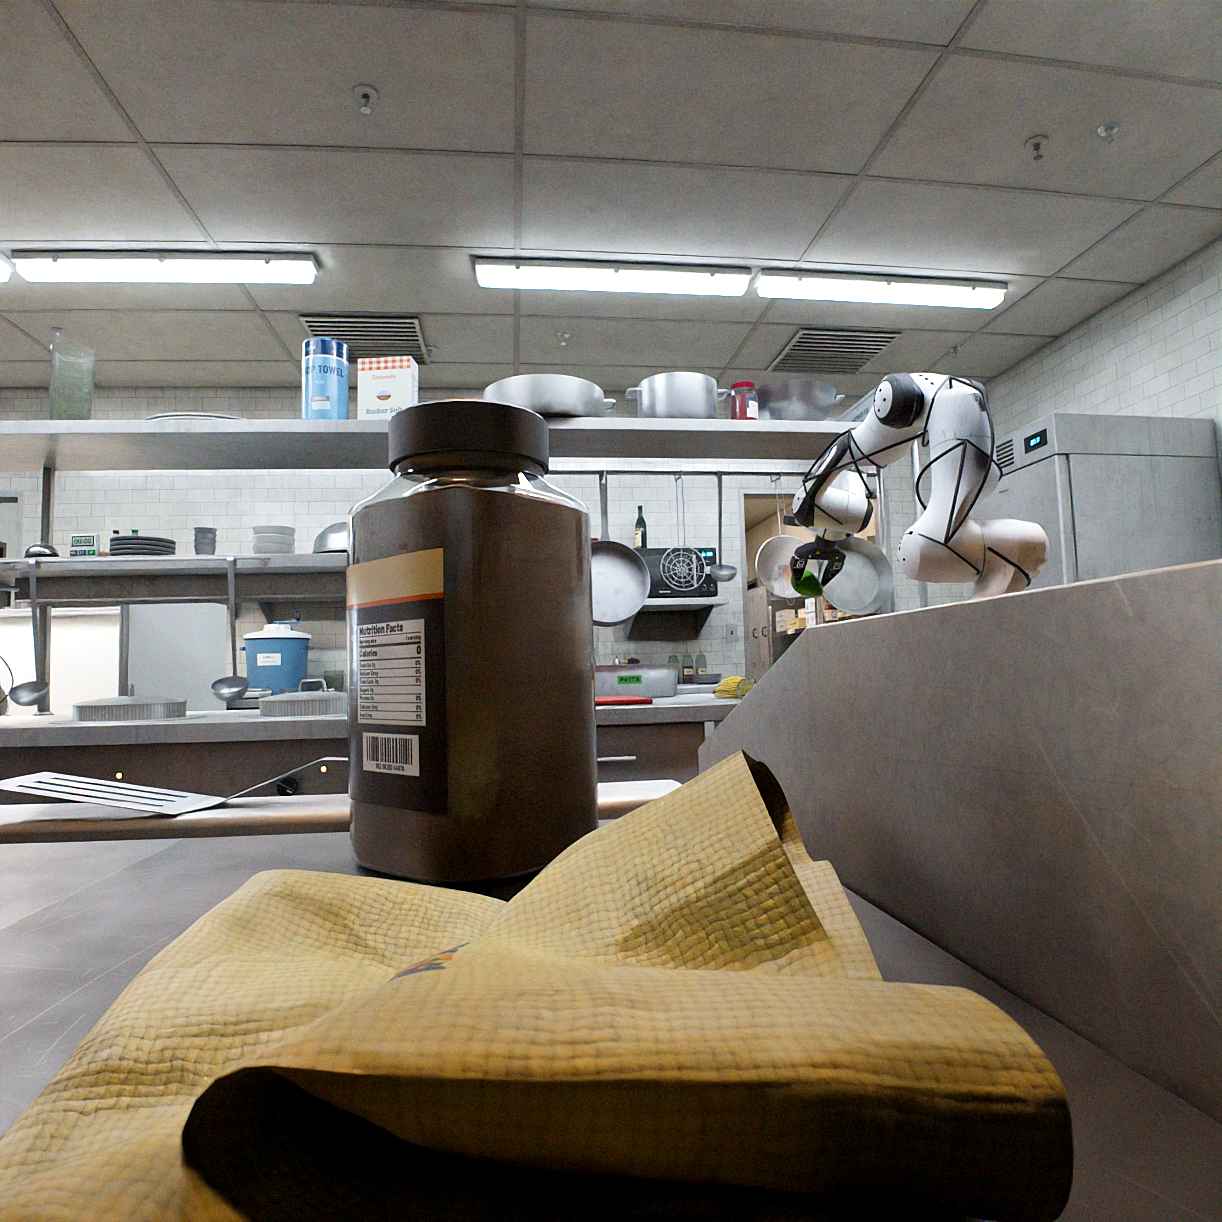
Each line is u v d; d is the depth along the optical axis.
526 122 2.452
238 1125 0.092
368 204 2.859
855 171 2.743
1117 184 2.815
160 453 2.201
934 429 1.402
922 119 2.470
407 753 0.316
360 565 0.343
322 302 3.607
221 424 2.039
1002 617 0.197
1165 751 0.146
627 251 3.258
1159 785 0.148
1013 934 0.194
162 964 0.172
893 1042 0.101
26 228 2.875
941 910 0.228
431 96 2.319
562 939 0.195
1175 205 2.939
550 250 3.226
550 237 3.133
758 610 8.145
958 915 0.219
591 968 0.130
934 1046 0.101
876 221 3.066
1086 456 3.153
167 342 3.951
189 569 2.022
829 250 3.283
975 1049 0.101
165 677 3.004
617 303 3.727
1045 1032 0.170
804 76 2.278
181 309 3.604
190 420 2.029
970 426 1.357
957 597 5.101
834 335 4.119
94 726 1.610
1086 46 2.150
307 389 2.203
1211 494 3.221
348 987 0.163
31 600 1.899
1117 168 2.719
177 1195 0.086
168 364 4.229
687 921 0.186
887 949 0.226
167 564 1.997
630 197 2.876
